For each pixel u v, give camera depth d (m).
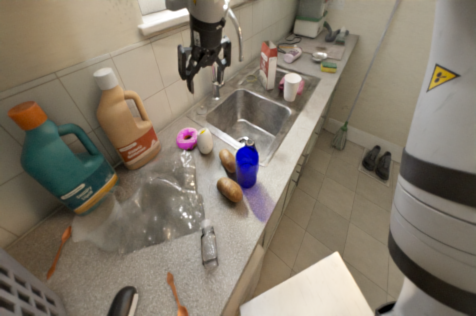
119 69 0.563
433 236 0.144
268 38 1.333
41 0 0.393
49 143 0.403
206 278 0.410
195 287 0.399
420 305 0.199
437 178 0.136
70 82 0.474
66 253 0.457
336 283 0.525
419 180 0.149
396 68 1.479
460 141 0.129
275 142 0.694
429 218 0.145
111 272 0.425
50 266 0.438
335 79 1.021
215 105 0.885
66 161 0.433
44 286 0.357
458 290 0.139
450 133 0.135
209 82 0.940
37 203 0.498
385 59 1.499
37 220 0.511
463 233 0.128
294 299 0.505
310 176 1.724
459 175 0.125
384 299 1.094
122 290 0.375
